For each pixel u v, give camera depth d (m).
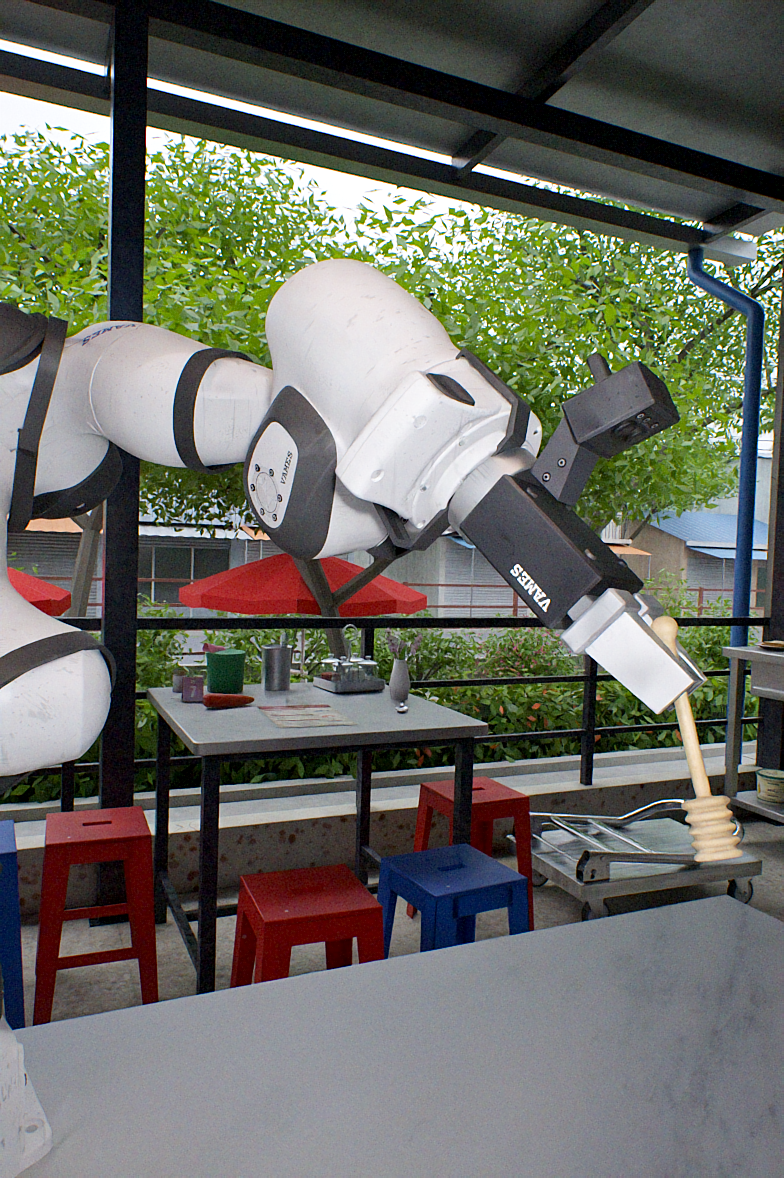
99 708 0.570
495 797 2.588
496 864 2.019
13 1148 0.571
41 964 2.052
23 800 3.821
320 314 0.463
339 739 2.056
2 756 0.536
